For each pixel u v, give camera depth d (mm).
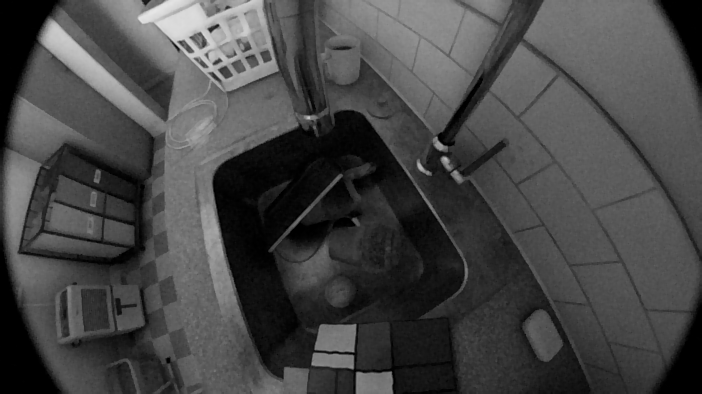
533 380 202
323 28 564
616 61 90
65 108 651
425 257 422
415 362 221
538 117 178
